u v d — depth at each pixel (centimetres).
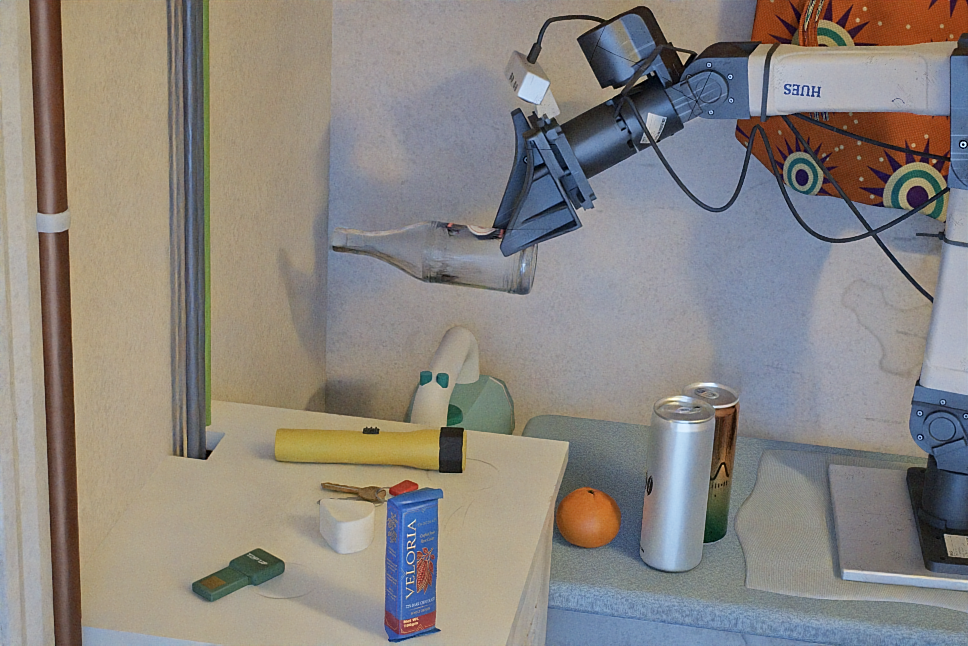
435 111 210.5
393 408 224.3
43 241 127.7
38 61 123.1
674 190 209.1
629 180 209.6
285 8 189.3
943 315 179.9
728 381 216.0
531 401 221.0
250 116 181.2
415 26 207.4
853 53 175.5
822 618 174.6
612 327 216.0
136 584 146.7
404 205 215.0
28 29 122.4
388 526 138.3
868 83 174.8
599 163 183.2
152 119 153.4
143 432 159.8
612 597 177.1
